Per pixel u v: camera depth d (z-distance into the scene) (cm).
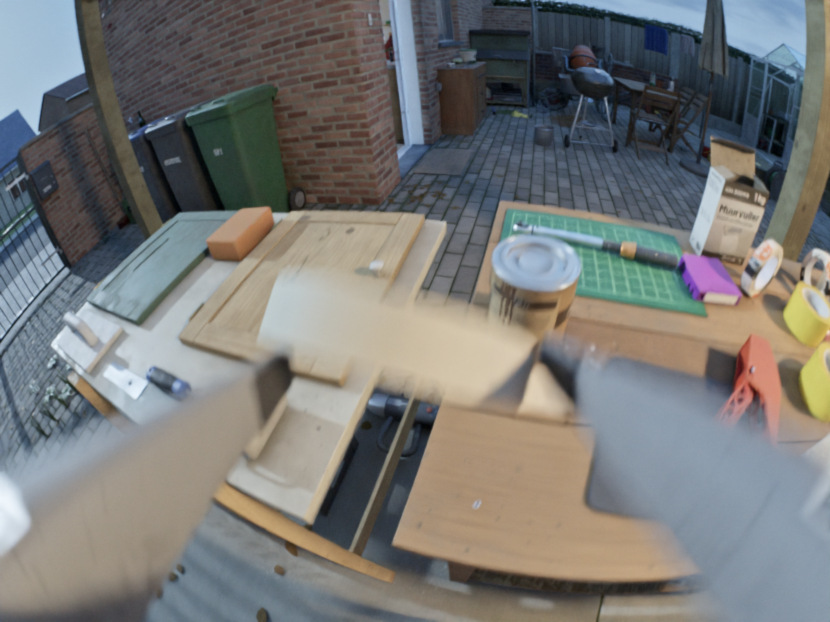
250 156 202.9
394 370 8.4
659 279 50.0
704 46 204.6
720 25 174.1
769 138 415.0
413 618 76.9
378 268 62.4
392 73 323.3
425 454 34.6
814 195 47.3
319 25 175.1
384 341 8.5
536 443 34.1
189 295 70.1
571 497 29.1
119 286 75.0
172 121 185.7
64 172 241.2
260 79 210.7
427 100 326.9
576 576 23.2
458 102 354.7
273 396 9.6
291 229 82.2
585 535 26.0
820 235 202.8
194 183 224.5
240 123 184.9
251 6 168.8
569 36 514.3
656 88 259.2
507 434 35.3
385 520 102.1
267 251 75.4
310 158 249.6
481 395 9.0
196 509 5.2
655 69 487.6
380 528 100.1
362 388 49.3
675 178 281.3
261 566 89.1
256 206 224.2
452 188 271.6
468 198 257.0
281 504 37.0
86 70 85.2
